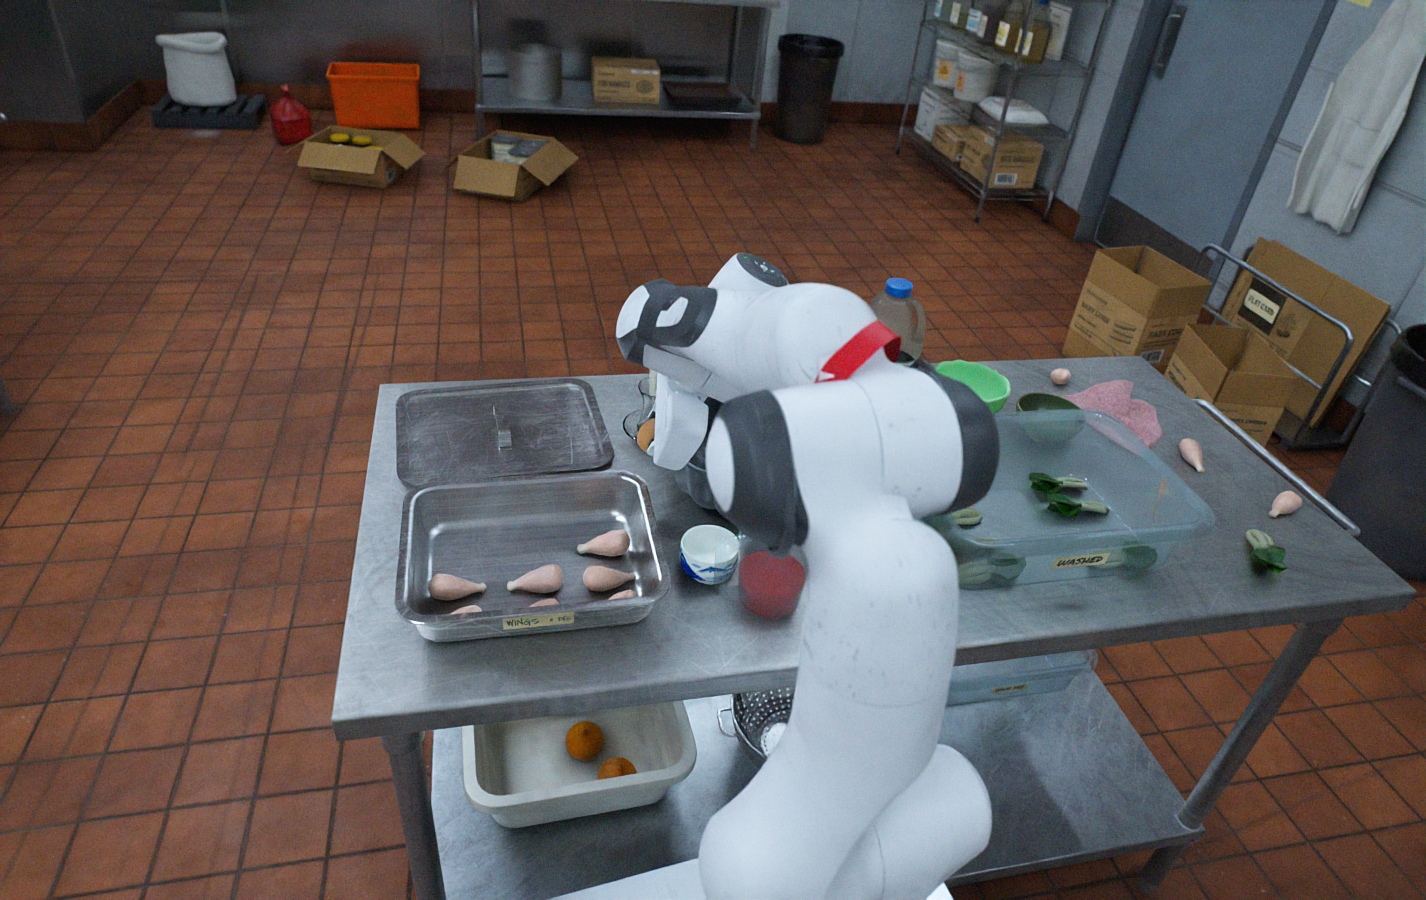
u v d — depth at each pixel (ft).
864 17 20.185
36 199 13.836
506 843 5.175
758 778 2.350
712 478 2.123
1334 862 6.428
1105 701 6.440
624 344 3.274
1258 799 6.806
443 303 12.188
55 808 5.926
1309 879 6.301
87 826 5.845
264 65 18.124
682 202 16.118
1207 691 7.657
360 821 6.035
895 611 1.926
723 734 5.928
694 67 20.003
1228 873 6.281
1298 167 11.284
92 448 9.010
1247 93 12.794
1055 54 15.835
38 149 15.495
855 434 2.044
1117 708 6.397
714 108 18.553
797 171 18.141
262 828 5.934
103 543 7.942
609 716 5.914
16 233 12.815
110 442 9.114
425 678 3.413
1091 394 5.597
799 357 2.255
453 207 15.010
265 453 9.188
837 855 2.184
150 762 6.253
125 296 11.598
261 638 7.231
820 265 14.351
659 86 19.650
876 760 2.088
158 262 12.462
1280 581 4.325
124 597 7.455
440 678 3.419
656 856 5.192
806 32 20.098
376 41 18.322
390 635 3.569
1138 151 15.029
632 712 5.948
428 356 11.026
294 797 6.134
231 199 14.497
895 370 2.250
